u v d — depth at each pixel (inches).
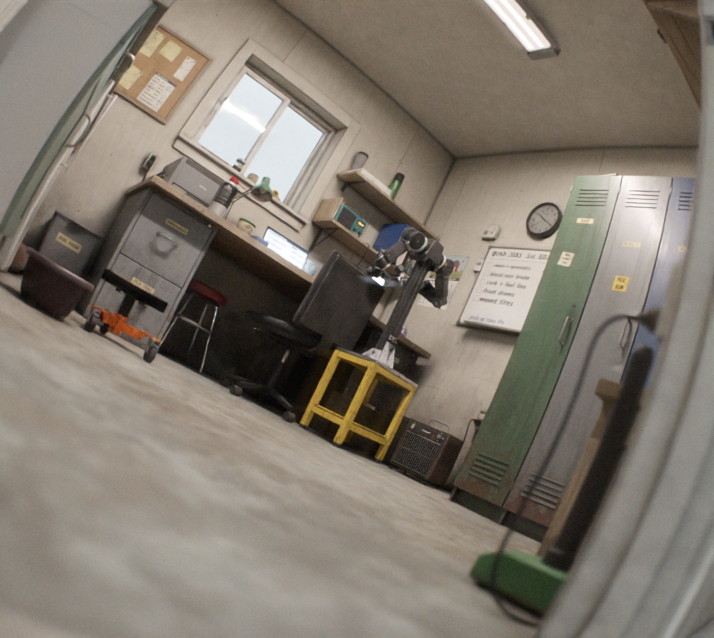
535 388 90.43
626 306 83.48
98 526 13.45
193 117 118.19
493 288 132.80
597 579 17.40
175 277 98.09
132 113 109.33
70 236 94.55
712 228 20.06
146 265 94.24
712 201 20.49
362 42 130.55
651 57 85.41
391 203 146.89
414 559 30.83
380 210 155.38
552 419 85.04
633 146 117.51
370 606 18.57
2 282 58.96
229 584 14.74
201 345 129.37
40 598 7.72
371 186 141.86
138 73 107.38
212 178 106.61
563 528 29.00
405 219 153.37
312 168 145.55
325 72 138.07
